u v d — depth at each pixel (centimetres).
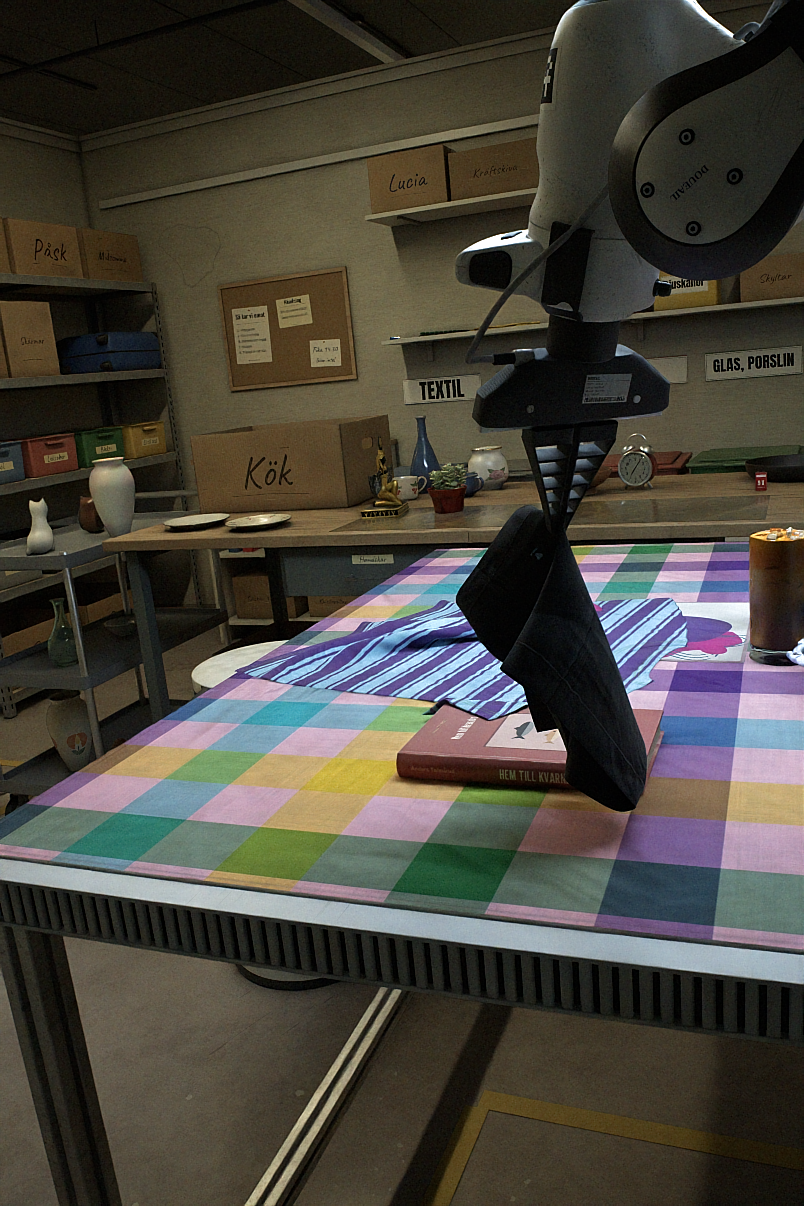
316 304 477.7
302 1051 186.4
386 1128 164.8
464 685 111.7
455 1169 154.5
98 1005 206.4
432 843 75.5
